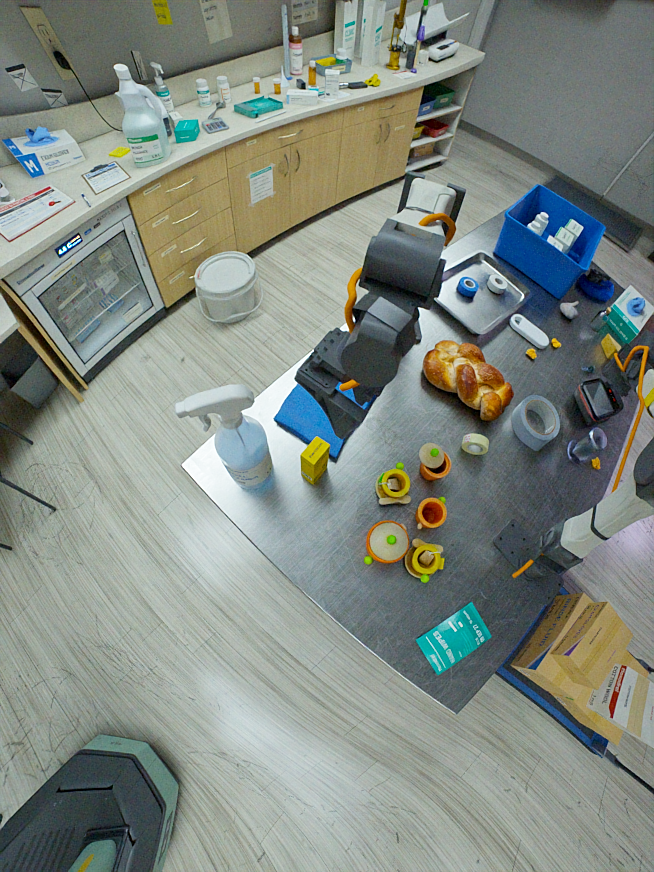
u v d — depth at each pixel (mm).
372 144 1963
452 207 481
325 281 2104
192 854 1071
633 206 2722
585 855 1147
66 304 1319
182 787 1139
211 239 1754
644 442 1882
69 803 930
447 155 2689
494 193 2700
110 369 1836
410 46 1865
